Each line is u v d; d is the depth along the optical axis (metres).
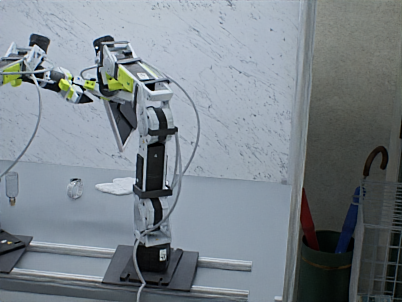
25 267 2.395
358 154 3.497
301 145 2.128
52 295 2.331
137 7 2.966
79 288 2.305
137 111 2.265
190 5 2.946
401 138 3.004
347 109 3.451
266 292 2.330
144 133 2.237
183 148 3.097
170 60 3.009
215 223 2.738
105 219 2.727
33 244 2.487
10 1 3.004
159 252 2.321
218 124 3.058
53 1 2.989
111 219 2.729
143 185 2.299
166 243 2.338
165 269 2.345
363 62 3.388
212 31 2.964
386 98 3.415
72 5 2.987
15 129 3.141
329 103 3.454
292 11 2.917
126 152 3.123
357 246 2.670
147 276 2.302
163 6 2.956
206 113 3.051
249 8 2.929
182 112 3.059
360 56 3.383
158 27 2.979
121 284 2.282
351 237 3.487
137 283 2.285
